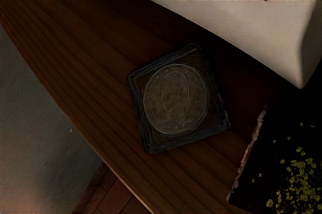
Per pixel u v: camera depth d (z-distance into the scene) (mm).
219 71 137
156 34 160
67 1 213
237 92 131
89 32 192
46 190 1053
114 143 170
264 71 124
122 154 166
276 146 99
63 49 207
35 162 902
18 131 760
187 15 115
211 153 136
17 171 855
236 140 129
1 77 609
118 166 166
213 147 135
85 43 193
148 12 164
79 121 188
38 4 242
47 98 777
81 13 200
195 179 139
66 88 200
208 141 137
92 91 184
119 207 1260
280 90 119
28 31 245
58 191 1125
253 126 125
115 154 168
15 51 598
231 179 129
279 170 98
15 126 740
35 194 1011
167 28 156
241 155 127
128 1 174
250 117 127
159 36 158
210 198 133
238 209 125
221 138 134
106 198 1307
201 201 136
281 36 52
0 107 658
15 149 791
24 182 917
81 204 1333
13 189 889
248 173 105
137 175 158
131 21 171
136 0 171
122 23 175
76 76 194
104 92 178
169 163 148
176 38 152
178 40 151
